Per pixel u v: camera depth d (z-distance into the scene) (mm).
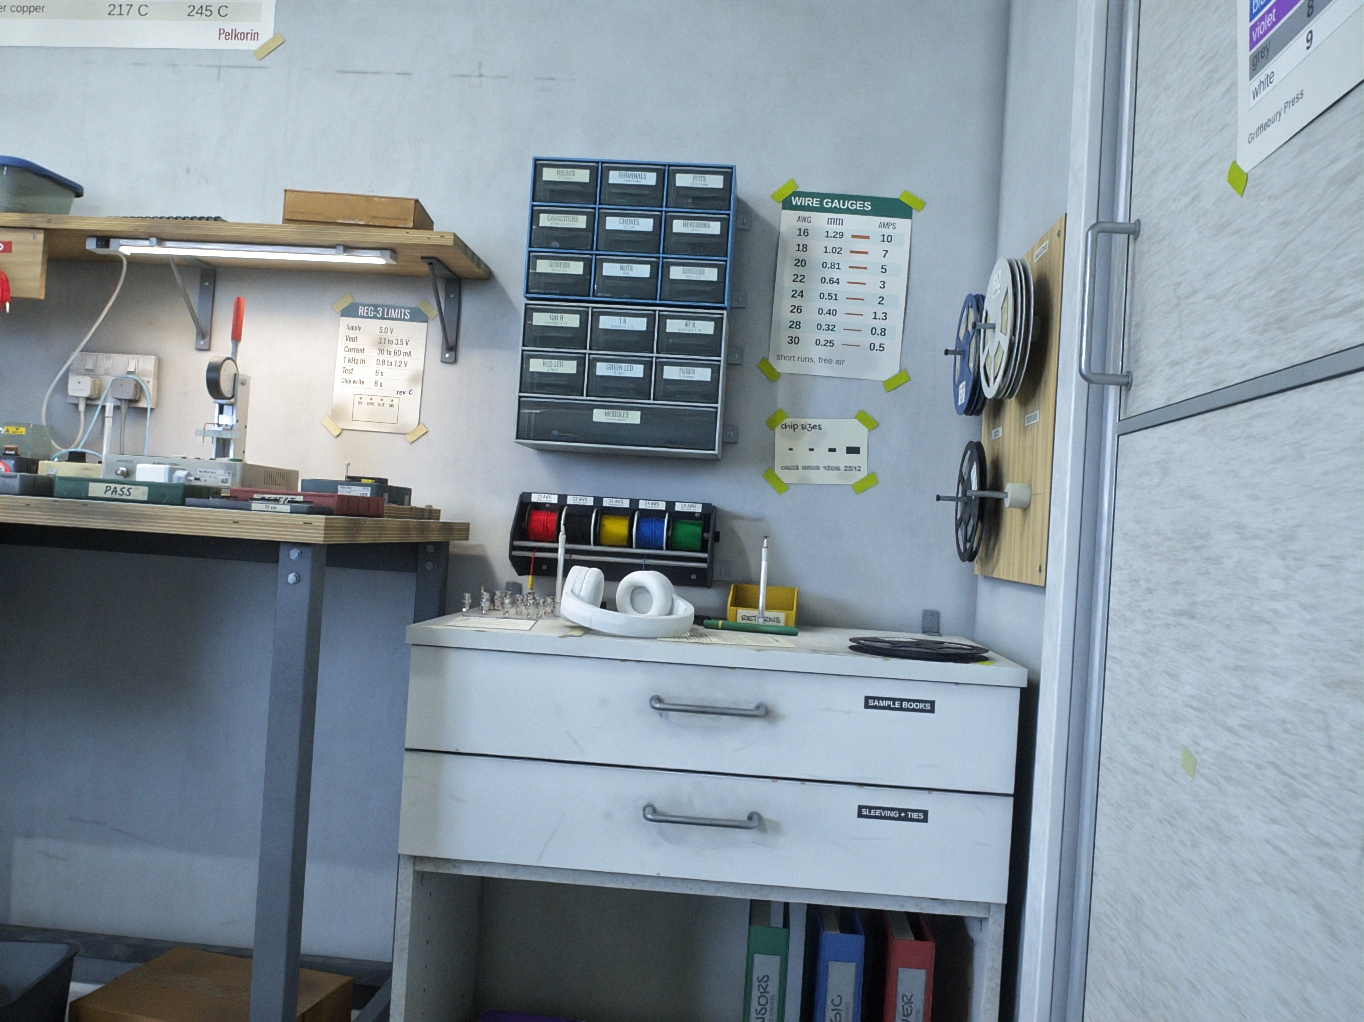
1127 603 1106
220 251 1653
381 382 1812
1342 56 733
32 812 1832
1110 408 1179
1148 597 1048
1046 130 1471
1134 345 1133
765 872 1327
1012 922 1389
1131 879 1043
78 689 1832
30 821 1832
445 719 1354
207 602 1822
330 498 1284
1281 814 760
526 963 1752
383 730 1800
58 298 1849
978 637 1714
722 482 1777
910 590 1756
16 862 1832
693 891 1351
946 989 1560
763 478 1773
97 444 1839
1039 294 1400
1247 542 842
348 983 1620
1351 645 684
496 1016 1553
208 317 1827
